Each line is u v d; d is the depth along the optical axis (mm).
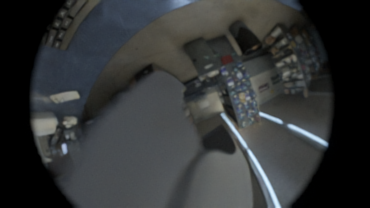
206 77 1606
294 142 488
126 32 119
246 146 1334
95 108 2636
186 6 701
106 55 142
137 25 116
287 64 1331
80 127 2436
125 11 72
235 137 1940
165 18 836
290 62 1097
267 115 1970
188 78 4610
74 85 130
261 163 770
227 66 1623
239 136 1826
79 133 2383
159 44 1365
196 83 4908
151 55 1596
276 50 1475
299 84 918
